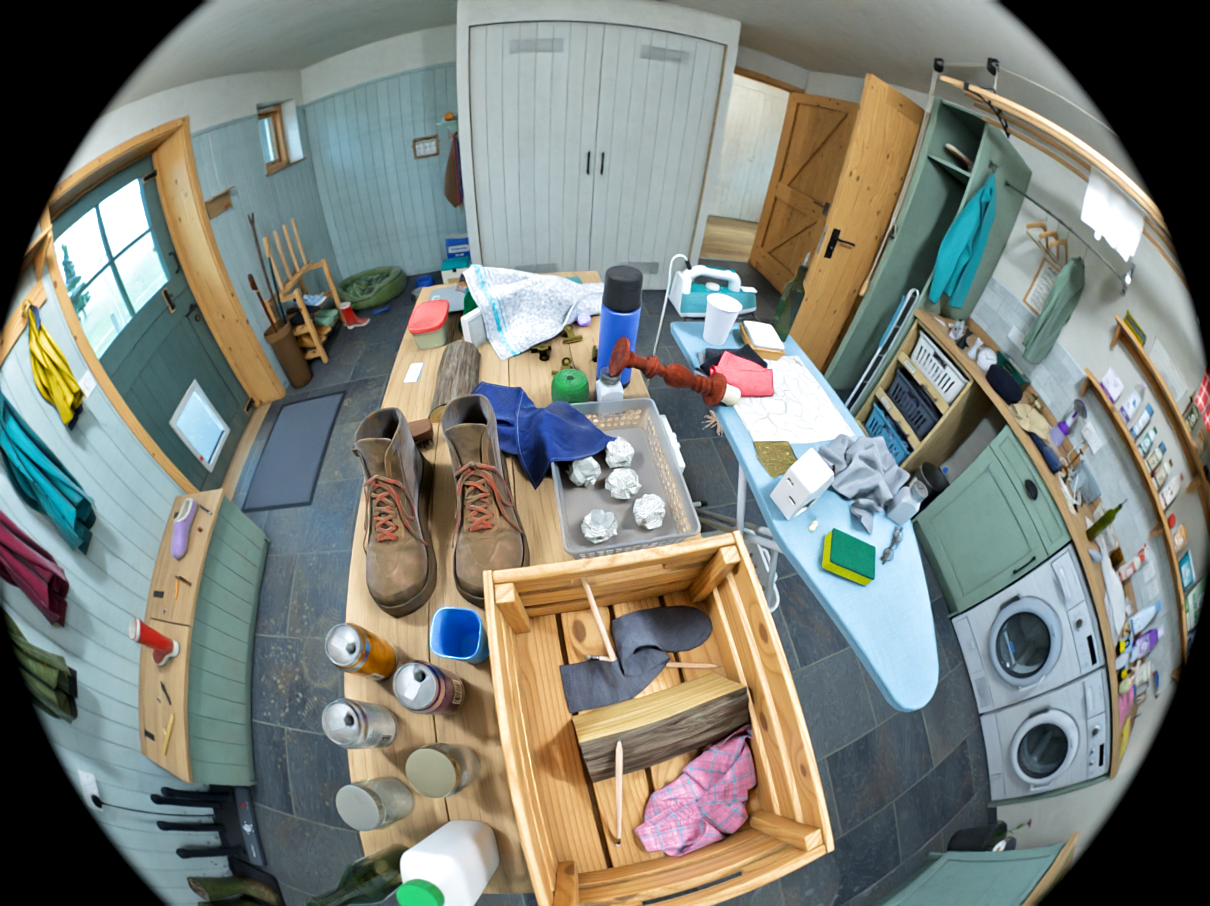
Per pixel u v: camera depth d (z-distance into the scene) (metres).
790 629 1.361
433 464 0.673
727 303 0.885
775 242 3.018
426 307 0.887
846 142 1.704
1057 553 0.727
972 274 1.065
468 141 1.661
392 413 0.547
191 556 0.845
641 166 2.036
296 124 1.369
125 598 0.547
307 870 0.536
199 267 1.055
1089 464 0.735
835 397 0.848
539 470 0.635
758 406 0.795
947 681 1.143
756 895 0.681
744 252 3.801
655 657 0.476
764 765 0.359
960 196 1.064
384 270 2.735
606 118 1.720
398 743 0.388
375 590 0.465
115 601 0.483
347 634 0.374
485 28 1.044
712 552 0.435
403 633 0.487
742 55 1.675
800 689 1.207
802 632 1.352
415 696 0.344
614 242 2.504
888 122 0.932
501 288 0.855
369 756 0.366
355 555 0.550
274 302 1.644
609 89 1.547
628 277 0.611
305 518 1.499
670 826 0.333
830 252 1.621
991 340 1.306
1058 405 0.920
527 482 0.663
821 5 0.504
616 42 1.260
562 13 1.027
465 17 0.926
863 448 0.667
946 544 1.389
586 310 0.962
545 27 1.116
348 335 2.409
